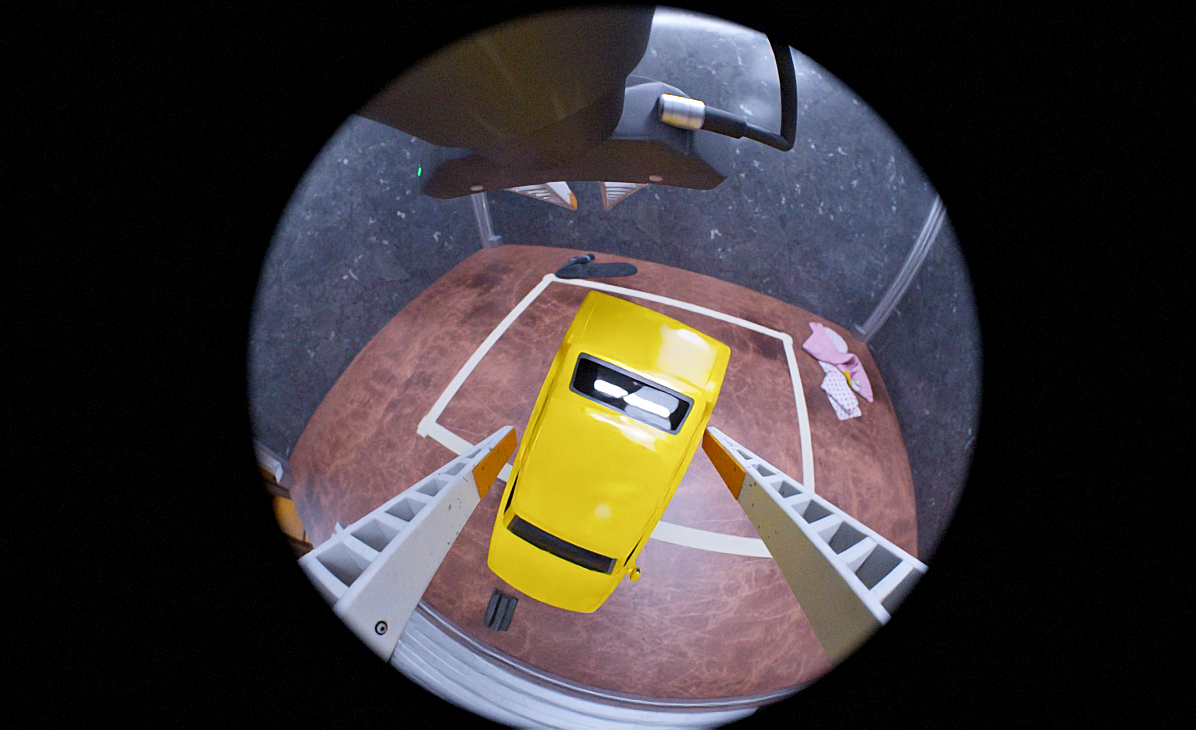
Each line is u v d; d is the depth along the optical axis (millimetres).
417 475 264
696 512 266
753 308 561
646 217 574
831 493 263
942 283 194
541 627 166
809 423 349
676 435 78
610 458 74
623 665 139
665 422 93
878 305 442
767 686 85
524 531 93
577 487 73
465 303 524
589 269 615
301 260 178
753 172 386
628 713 75
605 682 121
